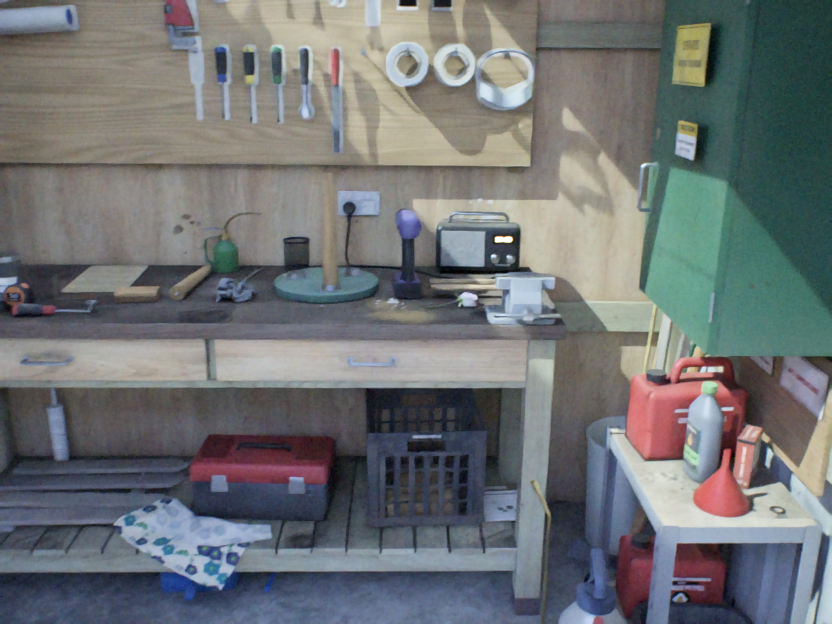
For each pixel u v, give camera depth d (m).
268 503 2.398
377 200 2.589
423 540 2.324
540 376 2.137
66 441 2.696
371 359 2.111
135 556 2.283
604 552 2.376
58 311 2.109
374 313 2.154
